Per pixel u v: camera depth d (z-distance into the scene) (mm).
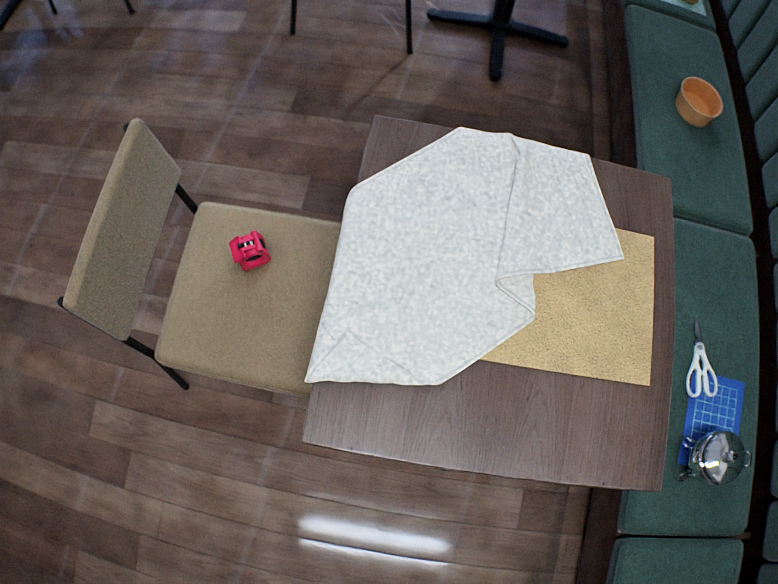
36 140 2015
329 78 2100
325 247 1370
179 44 2169
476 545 1561
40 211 1907
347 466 1640
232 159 1976
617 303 1025
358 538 1567
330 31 2186
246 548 1548
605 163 1131
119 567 1504
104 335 1756
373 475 1632
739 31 1560
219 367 1270
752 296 1344
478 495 1613
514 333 1000
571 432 948
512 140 1131
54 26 2241
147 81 2103
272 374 1267
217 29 2194
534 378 981
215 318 1308
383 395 969
